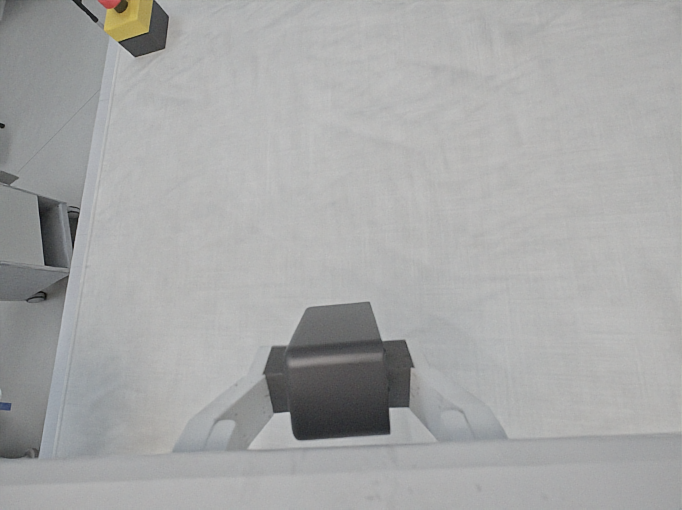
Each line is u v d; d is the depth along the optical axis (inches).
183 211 16.38
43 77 80.22
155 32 18.50
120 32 18.05
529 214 11.58
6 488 2.25
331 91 15.13
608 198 10.94
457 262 11.99
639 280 10.25
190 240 15.89
